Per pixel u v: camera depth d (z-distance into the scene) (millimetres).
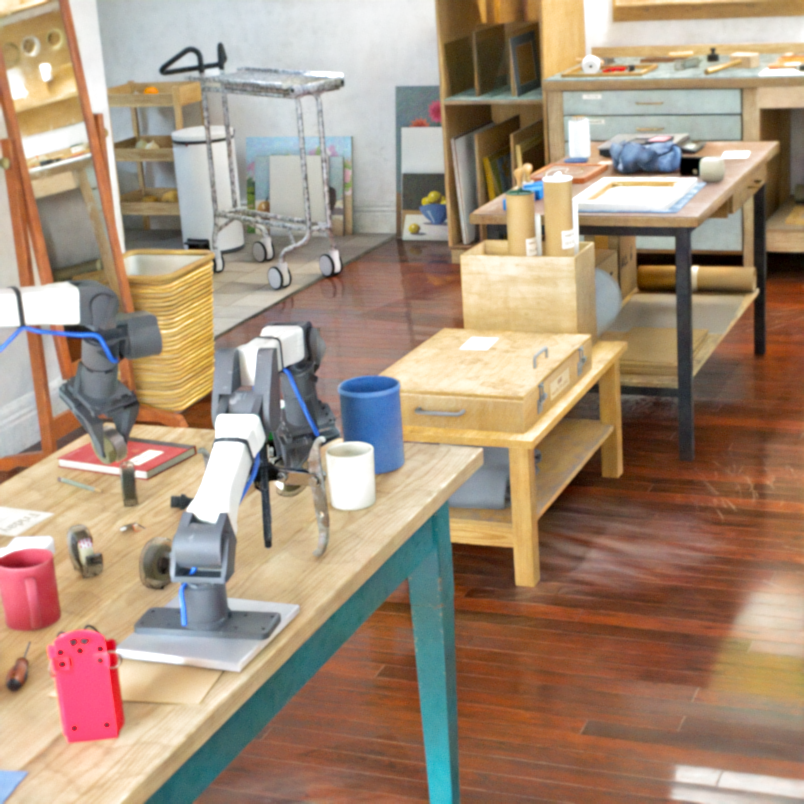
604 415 5011
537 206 5173
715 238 7265
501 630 4104
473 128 8032
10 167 5131
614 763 3467
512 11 8096
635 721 3629
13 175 5136
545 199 4746
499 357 4561
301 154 7450
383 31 8409
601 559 4479
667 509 4788
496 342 4706
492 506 4392
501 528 4331
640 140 5993
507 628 4112
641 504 4838
